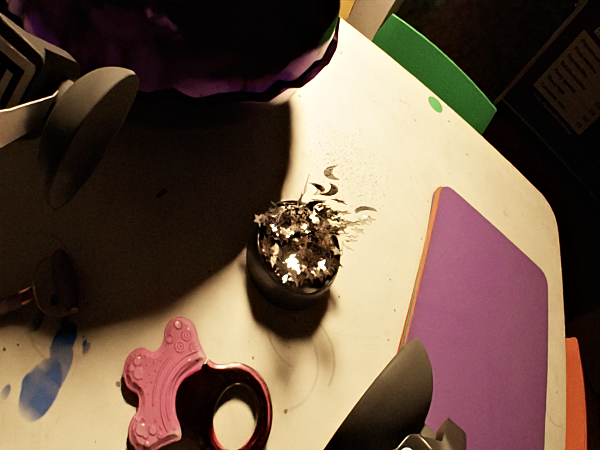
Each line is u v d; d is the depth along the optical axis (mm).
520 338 434
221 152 351
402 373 72
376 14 814
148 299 254
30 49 53
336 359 313
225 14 209
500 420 358
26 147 242
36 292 199
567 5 802
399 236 421
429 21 803
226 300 288
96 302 231
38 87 66
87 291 230
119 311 238
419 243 432
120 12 176
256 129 387
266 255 294
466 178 547
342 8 693
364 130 476
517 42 886
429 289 394
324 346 314
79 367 204
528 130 2179
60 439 175
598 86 1805
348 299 349
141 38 186
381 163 463
